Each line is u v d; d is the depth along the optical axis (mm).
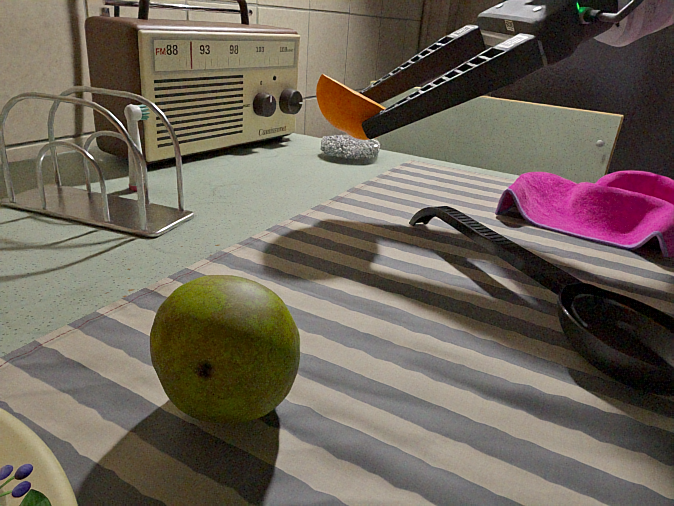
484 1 1367
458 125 816
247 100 612
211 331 185
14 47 512
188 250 365
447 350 270
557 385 246
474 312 311
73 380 231
